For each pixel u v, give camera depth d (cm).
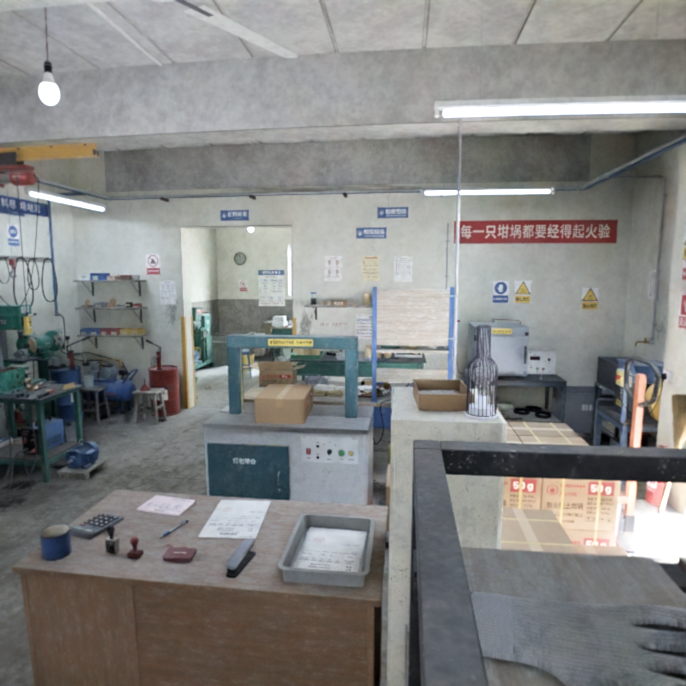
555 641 37.7
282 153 570.5
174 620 150.8
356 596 141.7
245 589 145.0
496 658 36.9
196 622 149.9
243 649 149.2
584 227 540.6
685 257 345.3
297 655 147.1
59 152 386.2
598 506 239.6
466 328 571.1
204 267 1025.9
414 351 348.8
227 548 167.1
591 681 33.8
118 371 606.9
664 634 38.0
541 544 193.7
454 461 53.4
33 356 522.9
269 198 579.2
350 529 178.0
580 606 41.8
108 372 602.1
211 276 1064.1
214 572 153.2
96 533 173.5
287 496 311.0
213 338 1020.1
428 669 23.1
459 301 568.1
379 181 561.3
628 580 46.7
